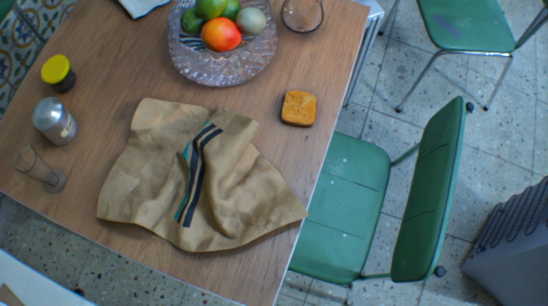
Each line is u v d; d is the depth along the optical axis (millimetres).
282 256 680
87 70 806
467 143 1598
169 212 689
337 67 825
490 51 1252
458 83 1709
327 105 791
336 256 971
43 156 728
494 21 1288
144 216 635
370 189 1040
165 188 672
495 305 1345
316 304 1345
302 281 1375
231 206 662
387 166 1073
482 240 1300
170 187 677
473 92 1696
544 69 1781
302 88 803
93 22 856
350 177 1046
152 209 645
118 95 784
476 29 1265
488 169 1558
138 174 700
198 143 664
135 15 845
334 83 810
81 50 826
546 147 1610
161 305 1319
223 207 650
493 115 1656
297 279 1377
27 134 744
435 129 781
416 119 1629
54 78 724
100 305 1302
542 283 1018
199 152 672
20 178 708
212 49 772
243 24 769
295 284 1370
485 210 1490
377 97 1660
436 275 619
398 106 1606
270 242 688
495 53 1263
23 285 633
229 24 762
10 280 634
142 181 693
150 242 678
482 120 1644
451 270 1399
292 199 701
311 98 779
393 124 1616
